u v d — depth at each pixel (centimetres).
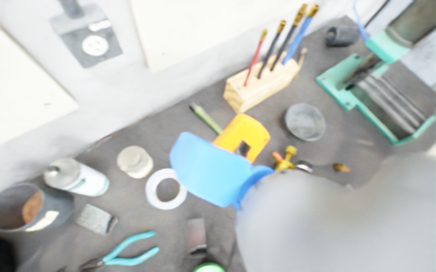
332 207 11.0
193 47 54.0
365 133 77.7
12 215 48.6
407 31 58.7
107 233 55.8
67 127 55.5
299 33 60.0
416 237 7.1
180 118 71.2
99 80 49.3
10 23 31.0
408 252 6.9
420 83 90.8
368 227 8.4
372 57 64.9
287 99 79.3
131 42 46.2
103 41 37.3
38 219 45.4
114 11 38.7
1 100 35.4
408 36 59.3
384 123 77.1
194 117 71.9
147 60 49.5
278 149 71.1
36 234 54.1
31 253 52.5
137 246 55.7
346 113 80.1
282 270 10.4
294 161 70.2
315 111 74.1
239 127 30.3
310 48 90.9
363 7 121.0
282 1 61.2
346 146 74.7
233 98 70.6
